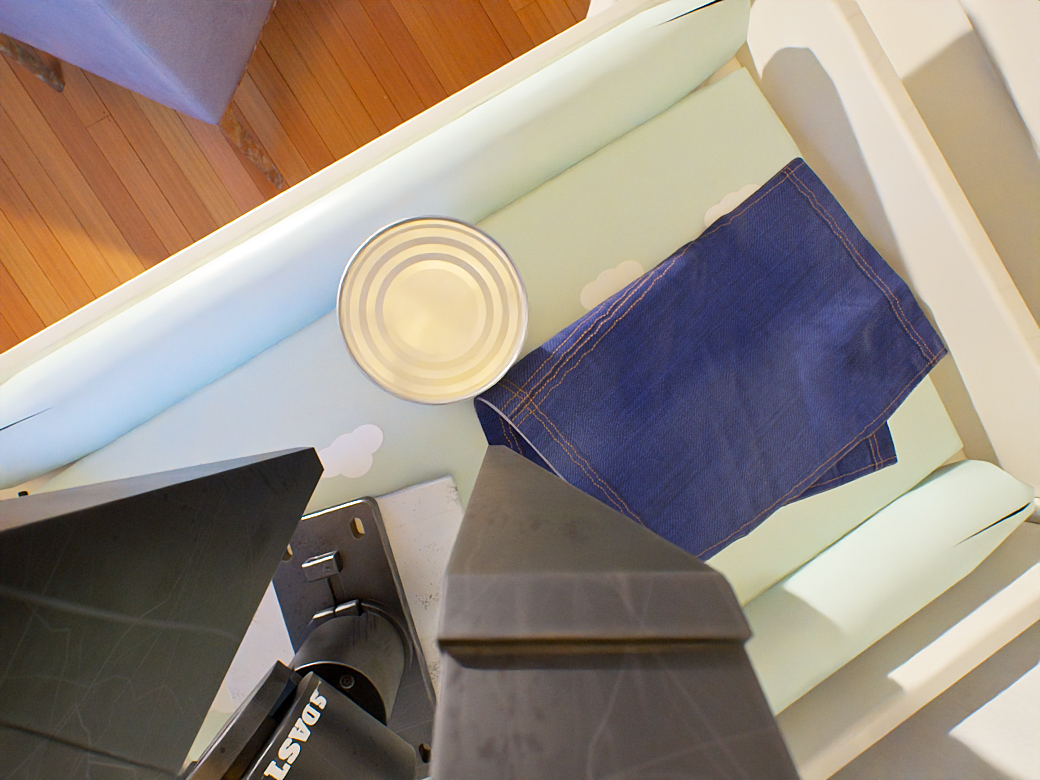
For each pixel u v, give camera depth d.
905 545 0.276
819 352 0.291
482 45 1.202
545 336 0.283
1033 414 0.282
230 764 0.129
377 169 0.247
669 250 0.289
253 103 1.152
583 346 0.256
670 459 0.283
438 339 0.166
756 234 0.289
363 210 0.242
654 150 0.288
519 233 0.281
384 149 0.279
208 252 0.270
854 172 0.295
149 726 0.066
